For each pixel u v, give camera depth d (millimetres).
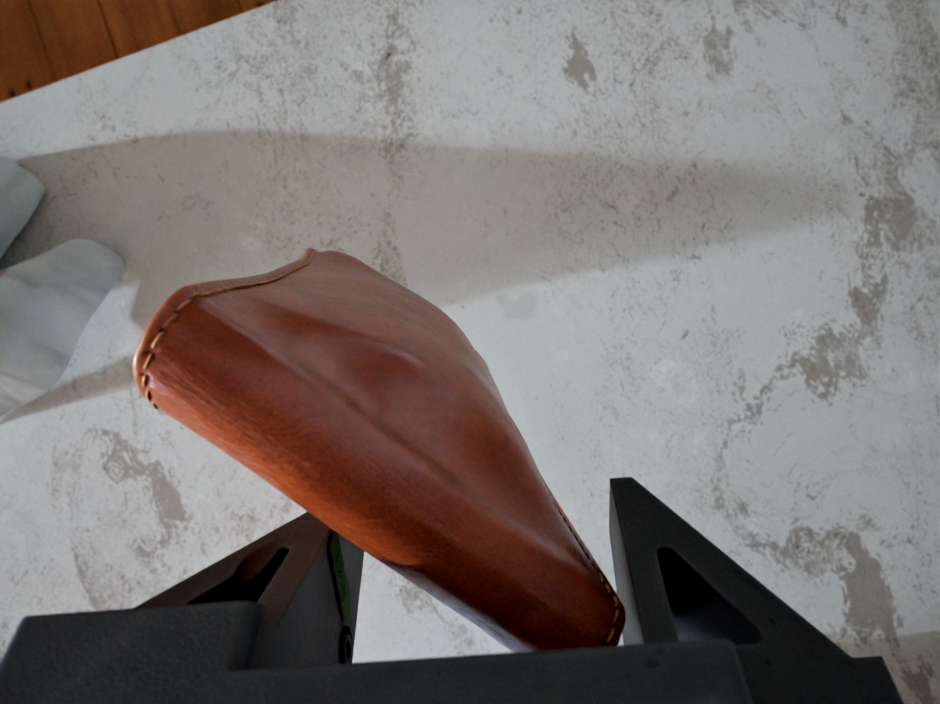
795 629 104
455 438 121
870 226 401
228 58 413
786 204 403
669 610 109
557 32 409
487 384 153
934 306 399
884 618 393
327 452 102
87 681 83
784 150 404
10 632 403
